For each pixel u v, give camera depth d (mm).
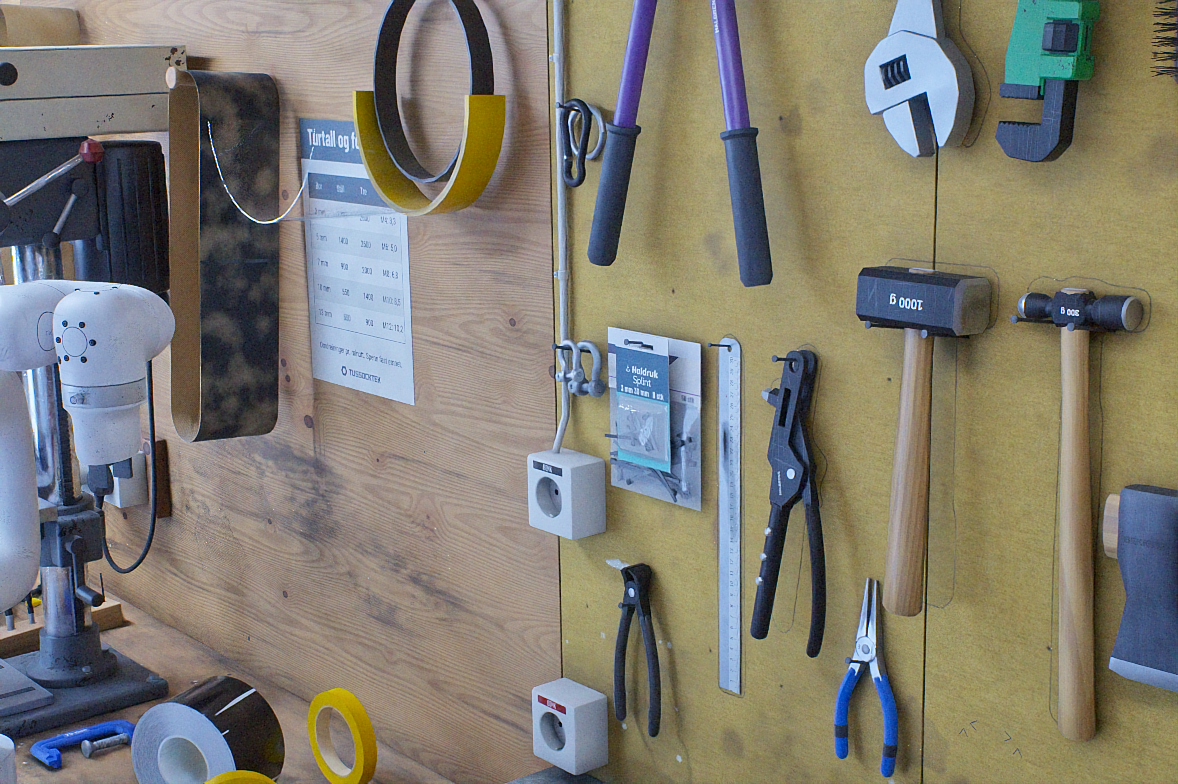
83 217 2067
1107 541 1183
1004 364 1253
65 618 2163
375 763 1869
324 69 1903
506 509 1763
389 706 2003
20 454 1823
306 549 2100
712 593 1537
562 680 1721
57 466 2123
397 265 1849
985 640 1306
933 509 1325
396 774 1940
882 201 1318
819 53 1345
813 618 1396
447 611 1877
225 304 1956
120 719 2110
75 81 2004
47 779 1947
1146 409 1169
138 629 2423
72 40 2332
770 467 1456
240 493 2212
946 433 1304
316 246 1972
